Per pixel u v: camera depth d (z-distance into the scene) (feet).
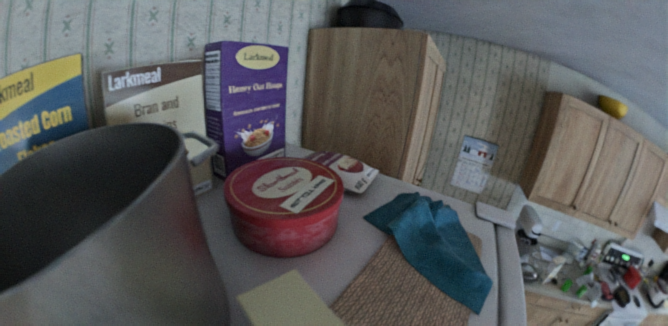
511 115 4.133
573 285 2.579
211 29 1.451
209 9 1.351
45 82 0.304
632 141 1.570
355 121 2.520
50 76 0.321
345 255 0.983
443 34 4.443
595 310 1.829
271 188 1.014
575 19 1.134
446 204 1.450
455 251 0.986
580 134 2.538
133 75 0.709
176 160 0.375
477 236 1.105
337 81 2.480
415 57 1.927
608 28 0.753
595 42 1.211
